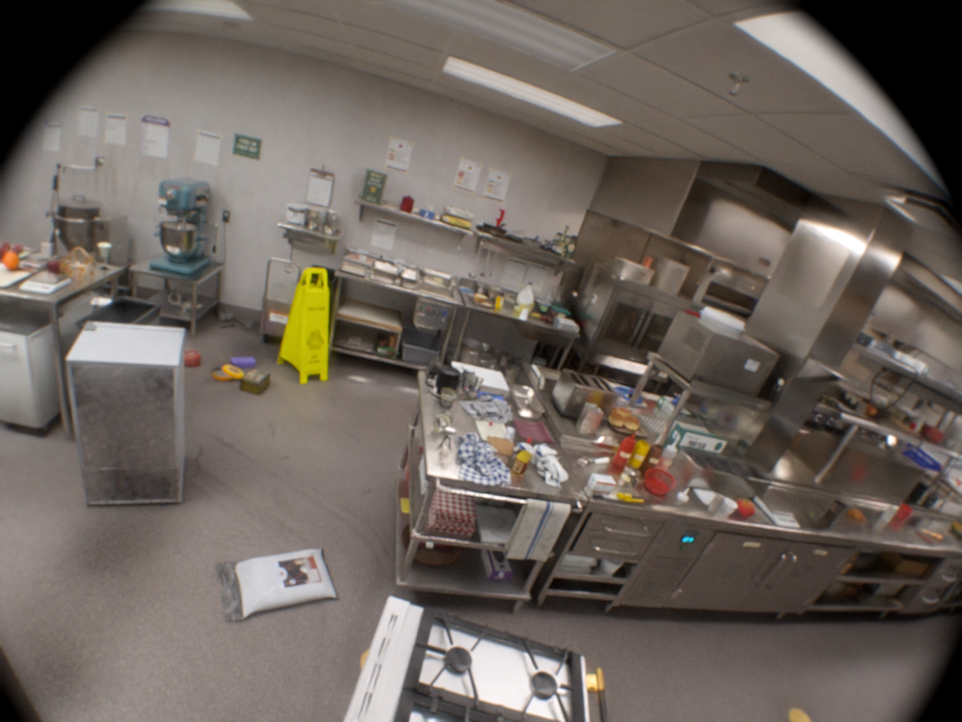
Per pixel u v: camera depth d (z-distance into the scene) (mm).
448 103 4088
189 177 4099
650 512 2198
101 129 3729
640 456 2480
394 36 2368
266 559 2280
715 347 2488
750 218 3273
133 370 2007
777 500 2610
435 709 1058
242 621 2021
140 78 3575
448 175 4419
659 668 2467
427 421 2299
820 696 2551
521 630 2447
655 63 1595
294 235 4297
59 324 2453
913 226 2107
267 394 3724
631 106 2340
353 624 2189
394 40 2456
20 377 2287
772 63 1182
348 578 2414
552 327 4561
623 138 3313
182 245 3879
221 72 3688
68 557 1970
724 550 2466
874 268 2233
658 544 2362
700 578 2566
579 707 1167
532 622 2515
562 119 3401
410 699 1064
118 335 2154
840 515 2823
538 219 4737
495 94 3252
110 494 2271
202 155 4019
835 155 1728
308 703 1803
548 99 2860
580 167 4515
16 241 4063
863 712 2494
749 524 2354
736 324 2628
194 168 4066
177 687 1680
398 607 1292
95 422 2049
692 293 4778
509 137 4302
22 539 1944
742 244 3372
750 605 2801
